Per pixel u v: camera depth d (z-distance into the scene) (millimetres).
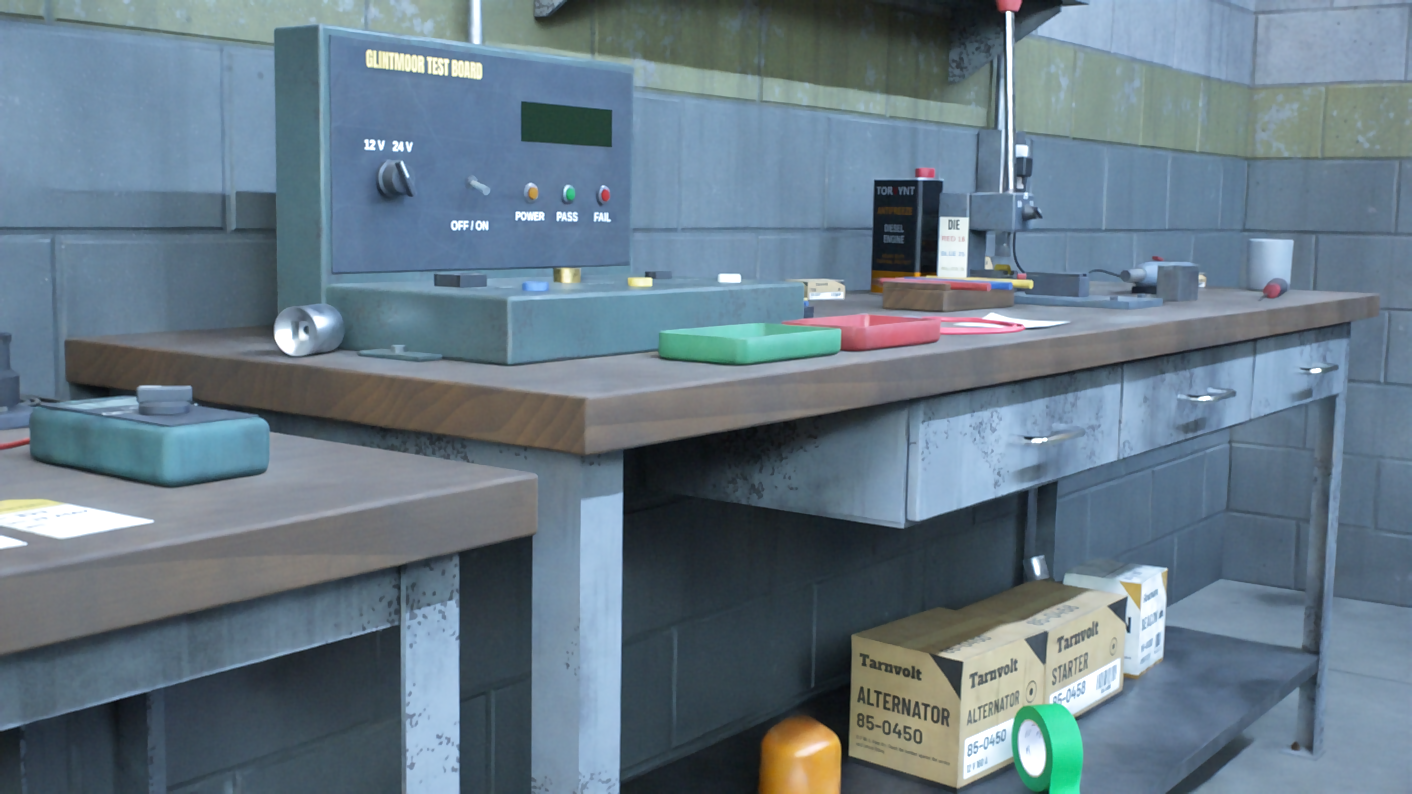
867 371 1449
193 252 1648
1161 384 2157
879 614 2907
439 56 1550
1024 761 2311
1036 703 2412
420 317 1387
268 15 1700
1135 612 2829
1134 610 2830
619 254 1801
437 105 1555
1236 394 2423
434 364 1335
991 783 2310
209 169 1657
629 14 2185
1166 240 3926
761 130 2467
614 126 1774
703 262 2372
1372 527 4257
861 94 2698
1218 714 2650
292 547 927
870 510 1644
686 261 2337
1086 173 3495
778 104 2503
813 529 2692
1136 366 2076
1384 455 4219
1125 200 3689
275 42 1472
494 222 1633
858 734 2373
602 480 1216
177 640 922
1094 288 2963
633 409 1175
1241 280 4408
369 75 1482
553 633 1227
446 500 1026
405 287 1428
